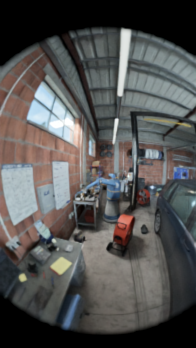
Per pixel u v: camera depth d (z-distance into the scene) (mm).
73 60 797
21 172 695
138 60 751
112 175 2527
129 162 6279
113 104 3374
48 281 329
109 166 6422
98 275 927
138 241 1737
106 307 304
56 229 1350
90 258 1308
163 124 4255
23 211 694
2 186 447
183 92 1367
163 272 751
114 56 754
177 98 1896
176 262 578
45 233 855
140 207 3642
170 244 962
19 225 597
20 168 676
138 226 2343
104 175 6544
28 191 807
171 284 355
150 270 894
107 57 808
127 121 4858
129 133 6033
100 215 3082
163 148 5870
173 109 2736
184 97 1612
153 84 1713
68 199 1935
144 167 6252
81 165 2914
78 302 176
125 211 3359
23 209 699
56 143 1371
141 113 2717
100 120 4914
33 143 834
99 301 416
